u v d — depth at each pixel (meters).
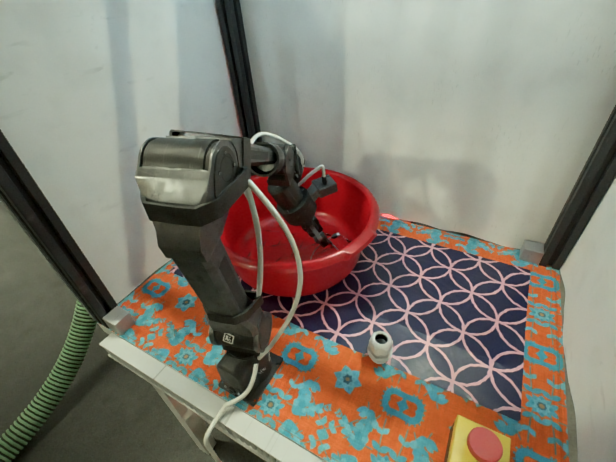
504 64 0.609
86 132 0.593
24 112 0.506
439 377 0.564
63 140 0.563
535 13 0.549
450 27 0.615
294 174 0.672
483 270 0.748
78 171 0.597
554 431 0.491
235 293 0.424
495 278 0.728
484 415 0.514
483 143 0.705
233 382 0.525
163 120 0.728
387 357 0.570
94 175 0.625
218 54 0.815
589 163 0.613
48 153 0.547
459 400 0.533
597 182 0.611
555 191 0.688
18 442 1.185
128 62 0.630
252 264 0.610
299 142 0.927
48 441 1.240
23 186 0.498
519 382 0.549
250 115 0.908
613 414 0.412
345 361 0.597
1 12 0.457
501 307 0.667
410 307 0.681
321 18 0.713
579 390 0.510
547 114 0.615
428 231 0.868
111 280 0.710
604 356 0.465
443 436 0.495
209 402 0.558
